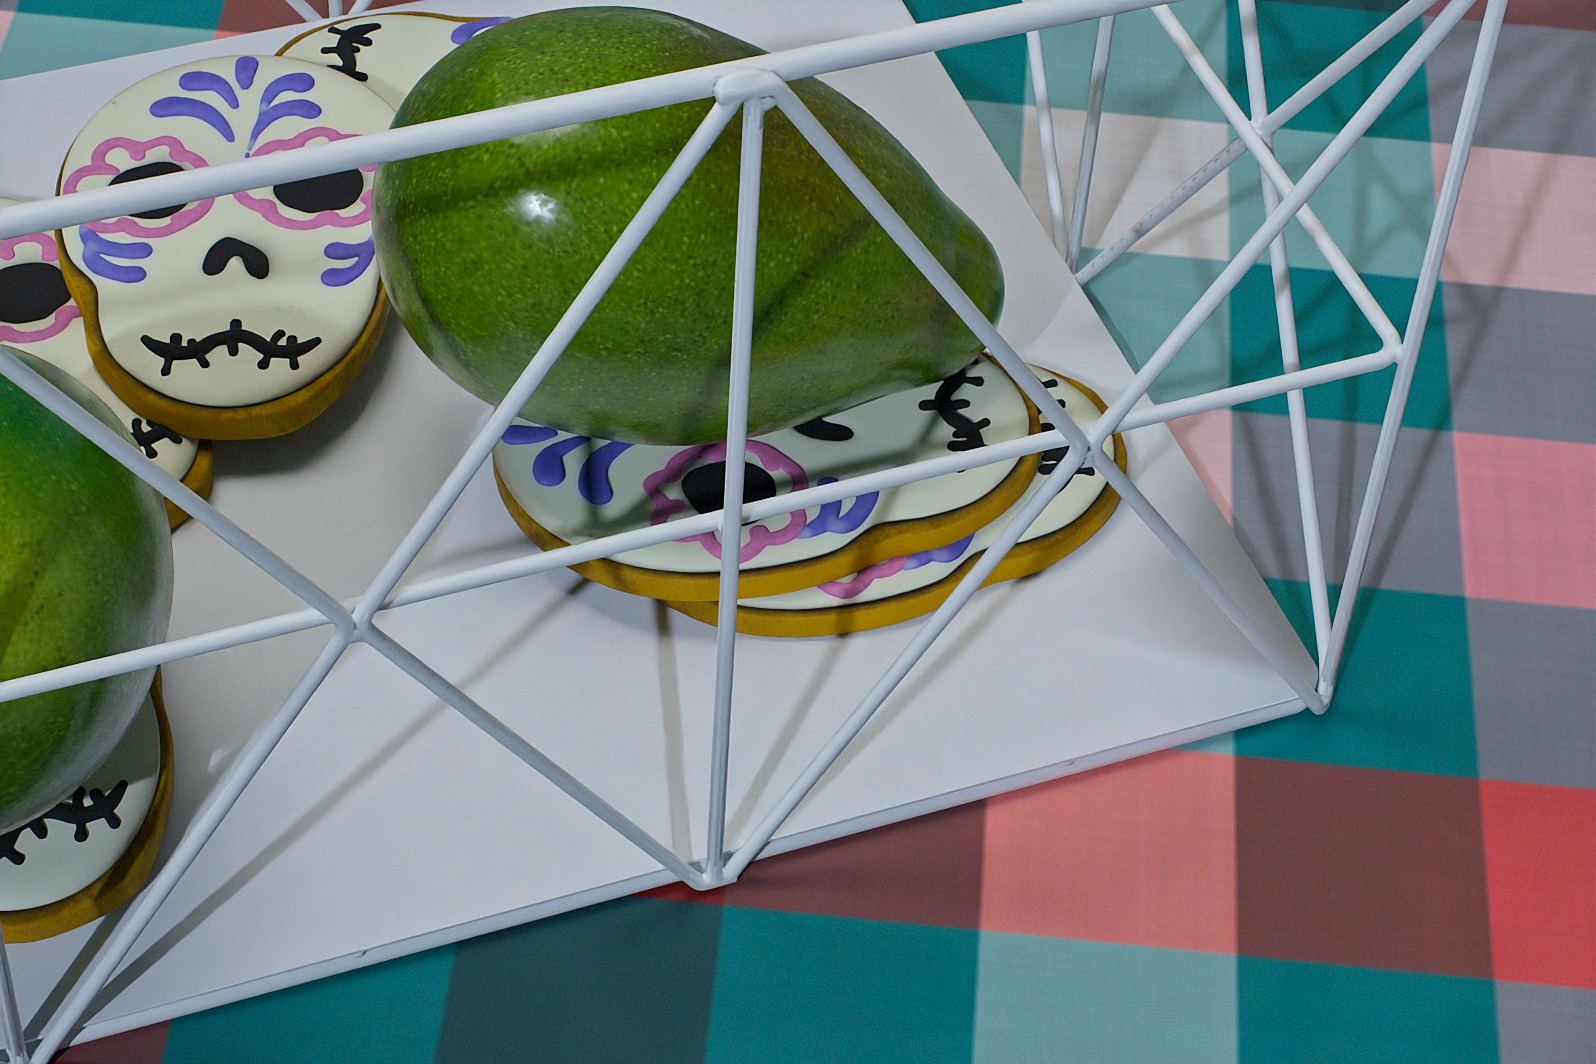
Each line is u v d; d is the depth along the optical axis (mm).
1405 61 487
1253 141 574
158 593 510
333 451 627
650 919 564
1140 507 537
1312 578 597
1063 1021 554
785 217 561
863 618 600
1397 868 580
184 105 663
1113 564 617
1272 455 647
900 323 584
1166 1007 557
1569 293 684
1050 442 522
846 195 570
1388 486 643
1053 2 458
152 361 616
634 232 454
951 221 596
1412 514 638
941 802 581
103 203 421
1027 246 676
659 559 589
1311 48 734
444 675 591
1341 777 593
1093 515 617
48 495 488
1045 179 700
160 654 483
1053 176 673
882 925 566
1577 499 643
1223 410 655
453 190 552
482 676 591
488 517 617
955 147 696
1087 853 579
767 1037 549
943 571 603
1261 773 593
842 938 564
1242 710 595
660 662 595
